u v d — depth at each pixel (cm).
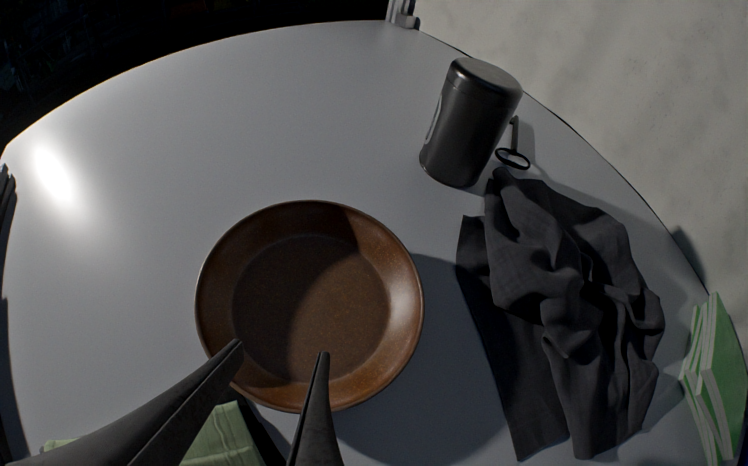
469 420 15.7
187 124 28.9
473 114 21.5
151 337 15.5
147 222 20.6
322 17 339.3
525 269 18.9
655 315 18.1
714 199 22.9
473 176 27.3
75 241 17.8
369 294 19.9
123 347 14.4
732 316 20.4
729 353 13.4
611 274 21.8
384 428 15.0
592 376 16.6
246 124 29.9
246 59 40.8
